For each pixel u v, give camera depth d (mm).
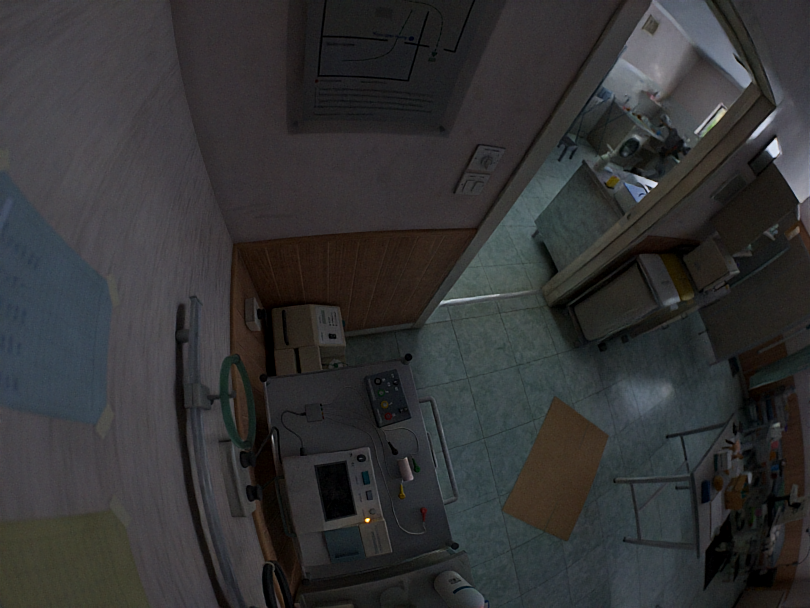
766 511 1104
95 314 192
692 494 1075
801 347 1711
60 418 119
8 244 78
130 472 193
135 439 223
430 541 683
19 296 92
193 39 289
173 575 178
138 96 229
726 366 2787
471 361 1923
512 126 648
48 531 59
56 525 70
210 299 576
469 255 1201
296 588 587
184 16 244
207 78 368
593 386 2062
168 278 377
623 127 3439
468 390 1832
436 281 1373
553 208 2239
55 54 67
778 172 778
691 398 2311
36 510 58
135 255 279
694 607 1115
